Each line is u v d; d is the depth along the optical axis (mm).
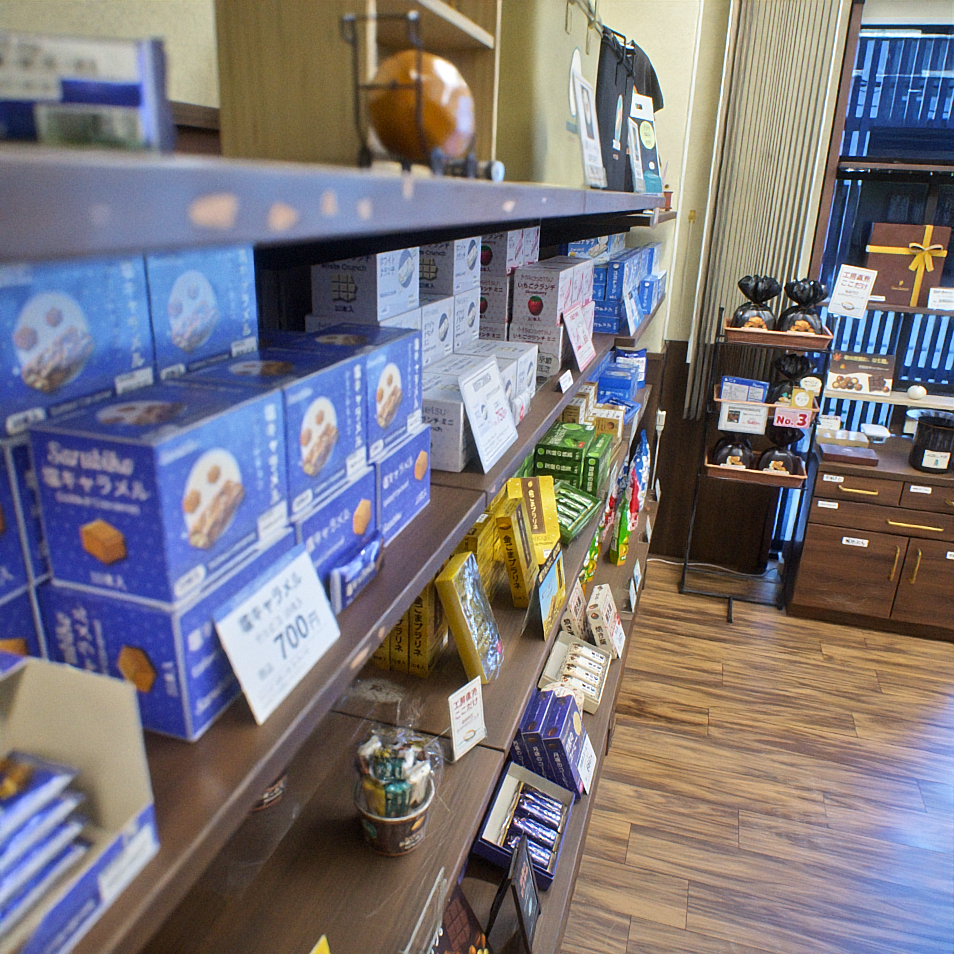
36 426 459
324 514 640
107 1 671
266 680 533
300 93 465
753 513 3558
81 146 301
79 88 290
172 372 605
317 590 611
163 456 445
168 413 493
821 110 2851
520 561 1390
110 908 380
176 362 608
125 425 466
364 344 734
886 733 2528
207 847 433
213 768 477
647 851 2042
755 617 3221
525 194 558
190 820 437
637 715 2586
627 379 2736
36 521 489
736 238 3213
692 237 3263
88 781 415
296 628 576
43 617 506
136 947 380
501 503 1424
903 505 2910
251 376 595
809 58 2779
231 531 524
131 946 376
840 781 2310
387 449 773
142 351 568
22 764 380
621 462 2230
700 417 3487
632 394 2846
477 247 1318
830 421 3326
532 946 1267
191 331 621
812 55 2921
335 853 882
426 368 1150
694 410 3319
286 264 894
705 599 3354
